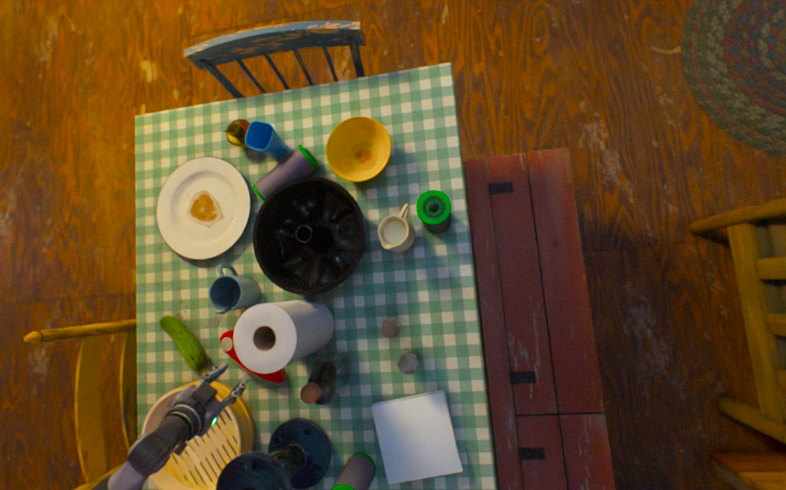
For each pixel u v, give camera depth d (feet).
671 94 5.182
